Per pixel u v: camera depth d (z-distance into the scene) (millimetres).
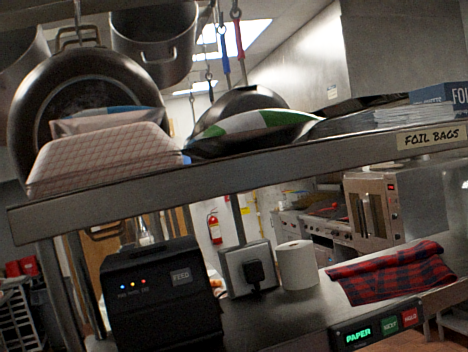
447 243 997
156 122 693
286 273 829
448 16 3540
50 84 769
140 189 496
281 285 874
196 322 613
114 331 554
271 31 3638
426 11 3426
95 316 685
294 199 6978
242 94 1045
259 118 588
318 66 3507
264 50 4299
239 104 1040
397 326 674
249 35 3613
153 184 504
